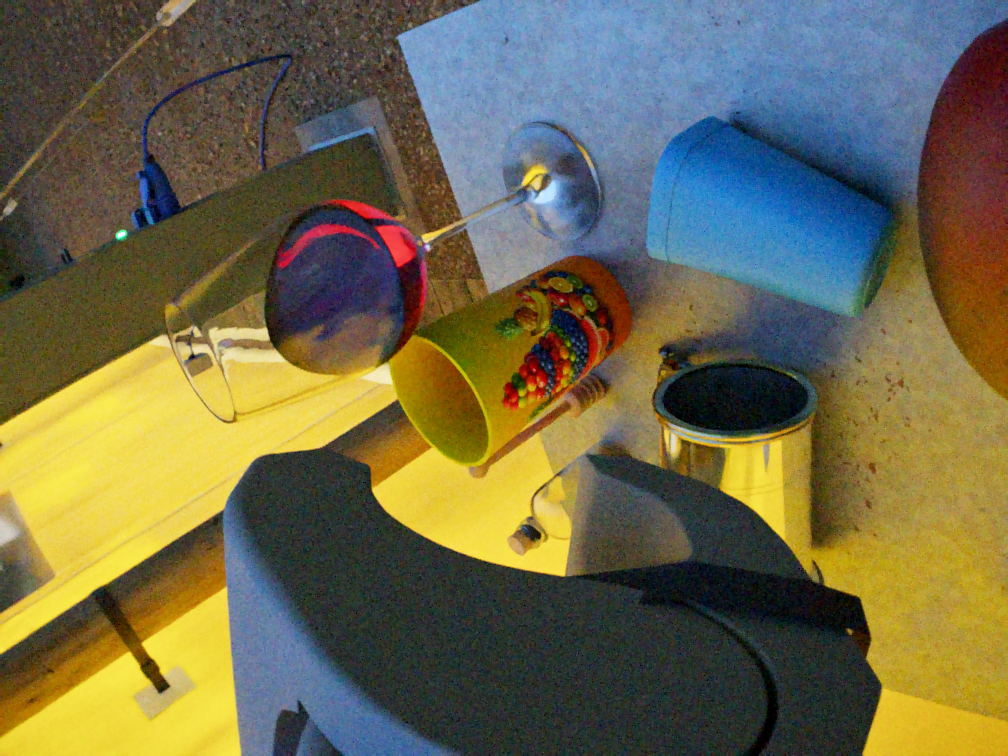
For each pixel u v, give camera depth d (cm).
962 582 39.2
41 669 105.4
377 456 141.4
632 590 10.7
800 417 37.0
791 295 34.0
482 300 45.7
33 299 146.6
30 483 258.1
